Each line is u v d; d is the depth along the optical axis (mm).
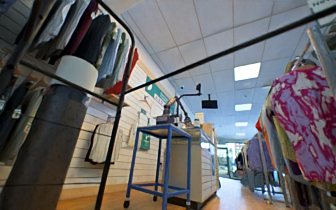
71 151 780
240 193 3384
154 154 3166
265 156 2954
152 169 3035
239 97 4879
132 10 2451
